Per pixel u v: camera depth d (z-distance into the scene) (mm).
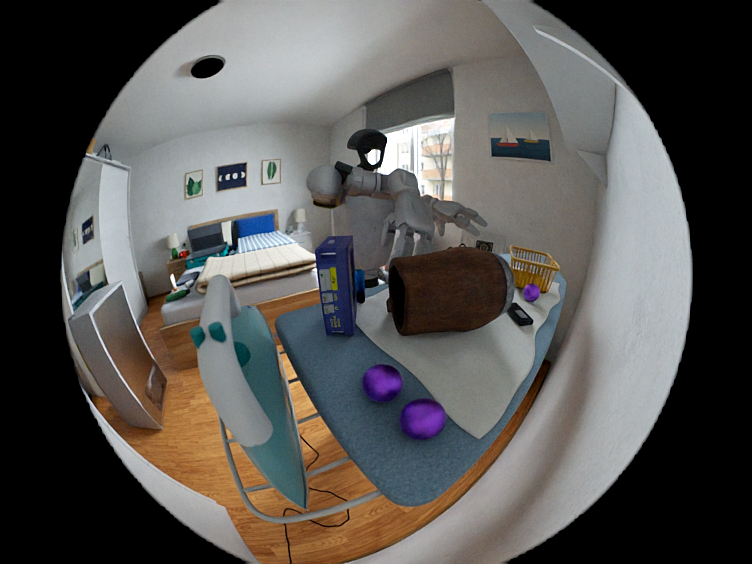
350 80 1525
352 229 634
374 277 761
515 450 424
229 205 2548
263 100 1611
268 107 1847
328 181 391
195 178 2023
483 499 238
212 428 682
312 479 579
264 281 1405
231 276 1221
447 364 249
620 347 130
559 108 244
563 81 132
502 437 730
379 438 155
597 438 65
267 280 1423
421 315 243
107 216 612
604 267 391
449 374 232
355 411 186
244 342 195
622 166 158
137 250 1605
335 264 268
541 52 89
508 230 1325
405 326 249
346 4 356
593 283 547
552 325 299
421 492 96
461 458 124
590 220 765
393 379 187
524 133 950
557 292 428
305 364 249
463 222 562
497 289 251
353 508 449
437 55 966
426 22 536
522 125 932
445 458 127
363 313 374
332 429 168
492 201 1373
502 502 145
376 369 195
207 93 941
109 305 356
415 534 265
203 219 2337
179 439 479
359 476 626
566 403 275
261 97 1520
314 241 3625
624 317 149
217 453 541
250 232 2644
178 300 1026
